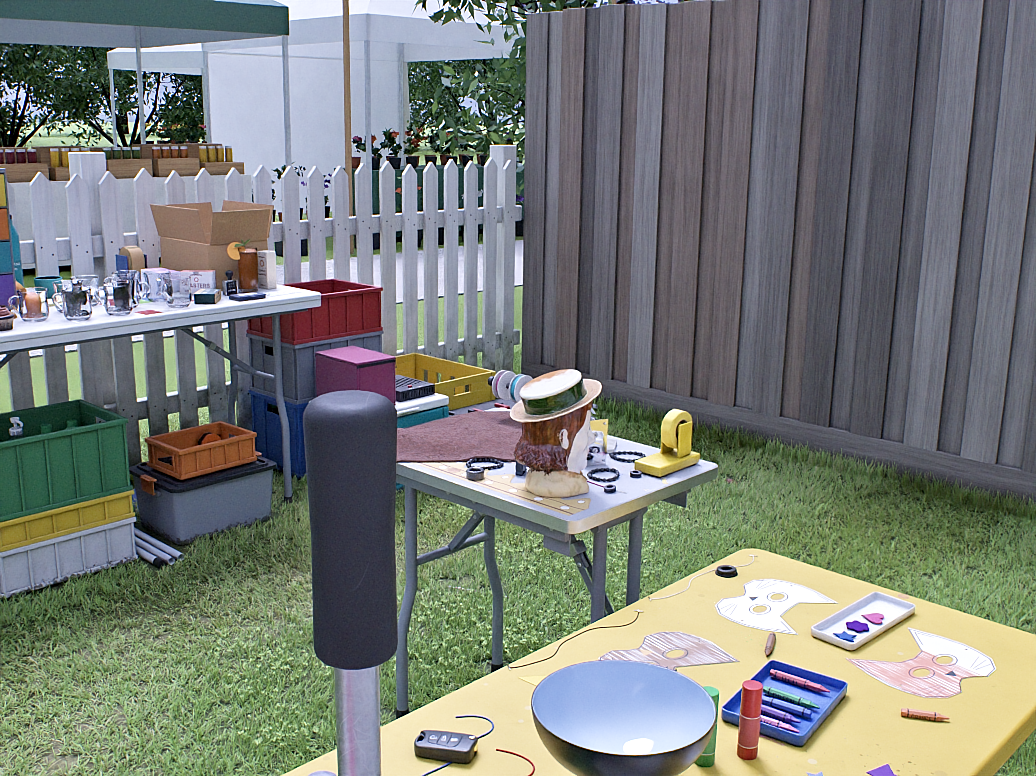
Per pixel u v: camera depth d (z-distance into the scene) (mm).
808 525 3482
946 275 3697
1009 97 3455
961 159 3595
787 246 4101
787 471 4012
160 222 3525
